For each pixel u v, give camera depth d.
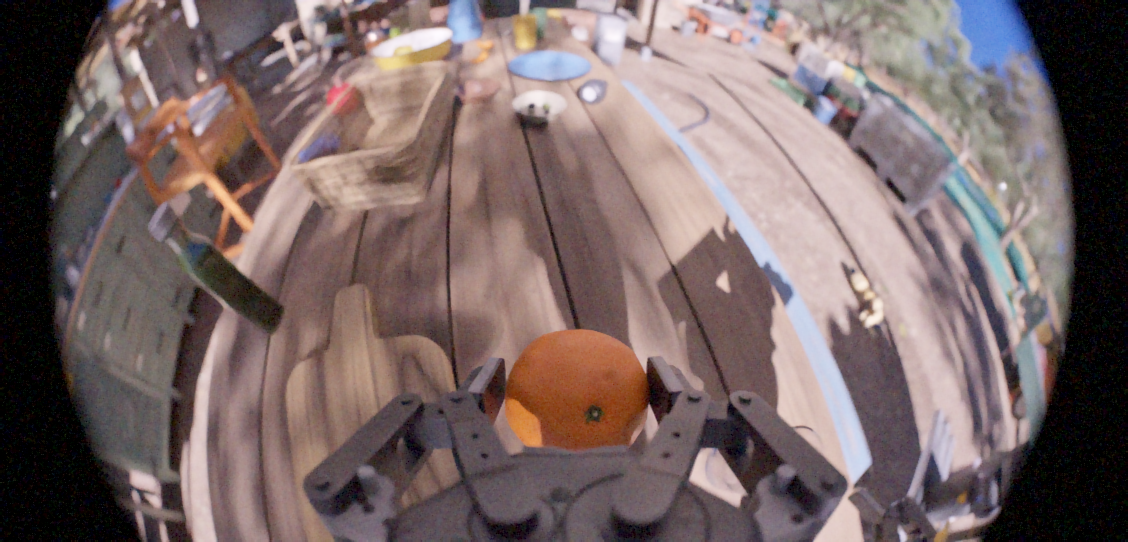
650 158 0.485
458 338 0.288
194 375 0.664
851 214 1.604
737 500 0.188
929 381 0.767
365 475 0.050
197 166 0.525
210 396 0.181
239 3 3.293
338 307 0.276
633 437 0.115
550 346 0.125
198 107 1.118
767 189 1.652
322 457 0.178
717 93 2.539
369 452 0.059
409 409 0.085
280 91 2.739
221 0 2.547
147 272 0.498
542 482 0.058
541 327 0.301
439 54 0.678
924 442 0.552
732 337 0.297
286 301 0.288
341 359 0.242
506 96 0.603
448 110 0.520
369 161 0.312
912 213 1.685
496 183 0.429
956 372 0.719
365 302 0.284
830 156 2.099
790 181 1.741
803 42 4.610
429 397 0.233
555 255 0.358
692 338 0.297
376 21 2.005
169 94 2.001
